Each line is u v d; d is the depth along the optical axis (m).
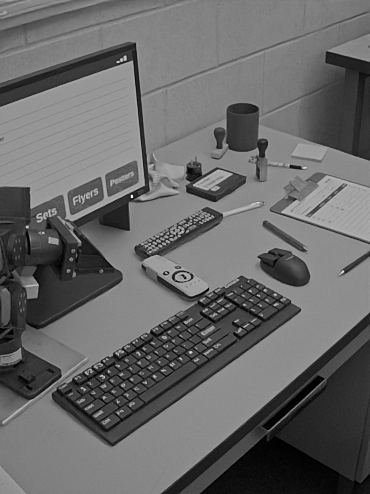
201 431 1.079
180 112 1.946
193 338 1.230
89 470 1.017
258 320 1.273
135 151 1.432
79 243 1.197
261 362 1.208
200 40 1.905
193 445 1.056
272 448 2.019
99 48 1.660
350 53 2.198
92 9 1.603
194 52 1.904
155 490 0.986
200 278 1.414
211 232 1.557
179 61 1.874
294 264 1.387
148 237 1.543
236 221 1.594
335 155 1.868
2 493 0.979
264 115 2.240
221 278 1.414
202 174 1.784
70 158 1.315
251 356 1.221
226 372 1.189
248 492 1.889
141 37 1.745
